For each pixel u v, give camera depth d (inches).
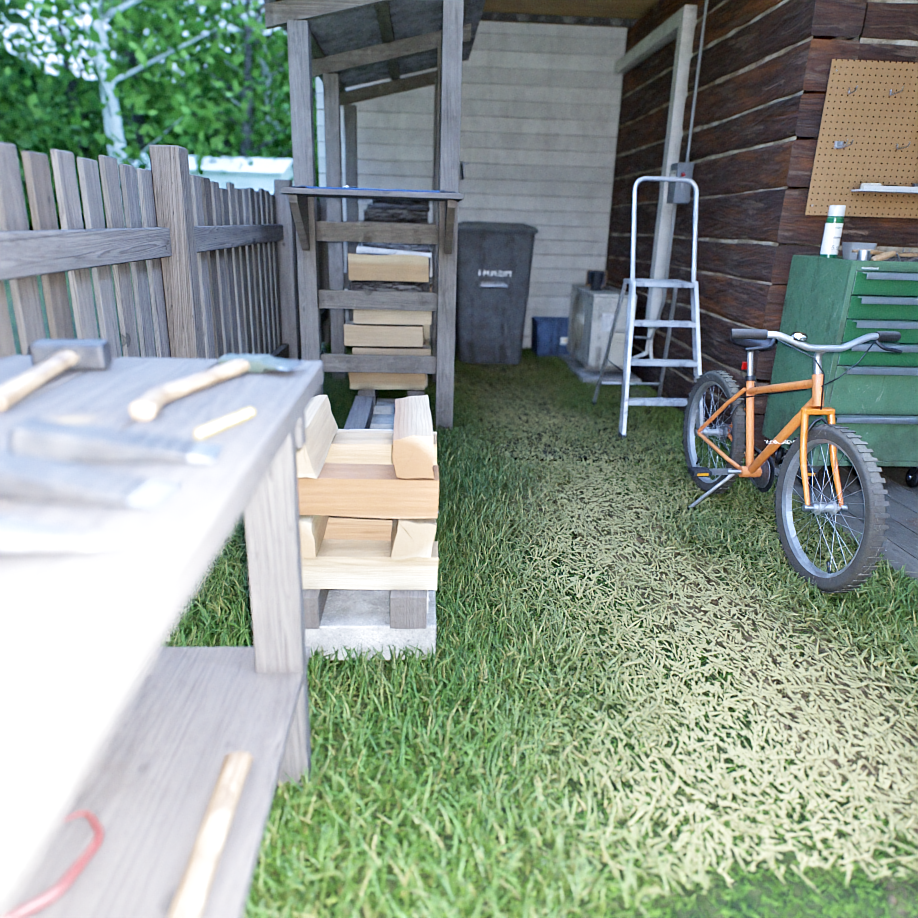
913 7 112.56
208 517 24.08
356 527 77.62
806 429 85.57
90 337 68.90
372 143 220.44
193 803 39.24
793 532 91.63
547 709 62.97
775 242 123.98
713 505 109.99
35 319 59.06
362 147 220.65
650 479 125.54
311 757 55.75
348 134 211.58
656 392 183.63
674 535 98.46
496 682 64.06
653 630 78.53
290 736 52.52
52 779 13.70
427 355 143.61
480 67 215.26
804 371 118.26
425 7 150.60
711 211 150.96
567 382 191.86
